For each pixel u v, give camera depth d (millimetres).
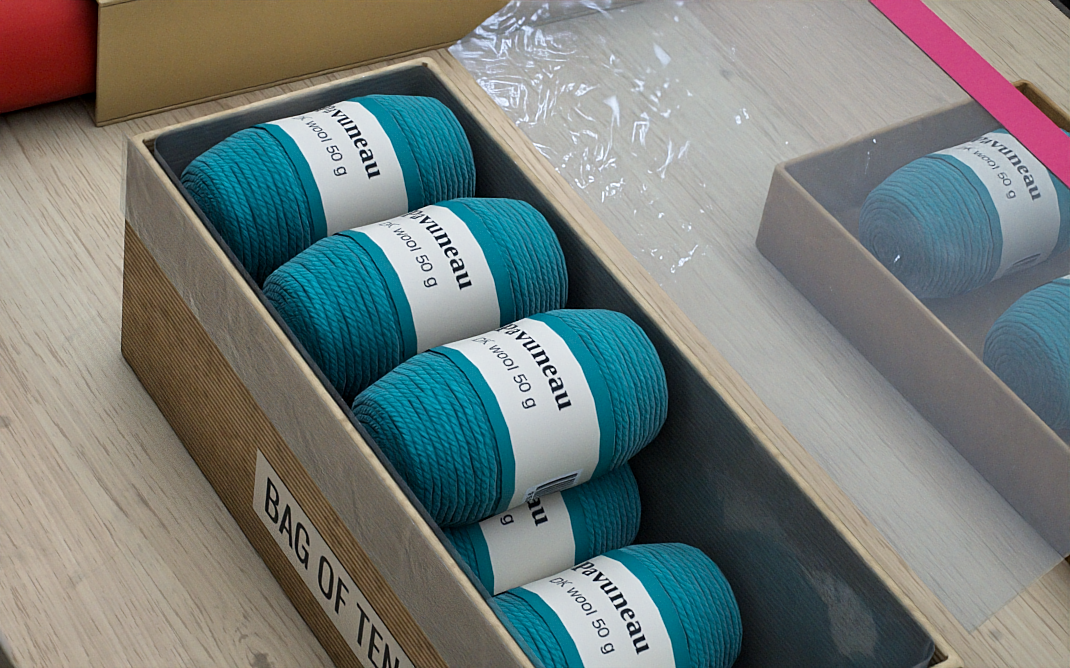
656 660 935
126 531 1020
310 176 995
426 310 960
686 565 956
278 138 1001
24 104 1179
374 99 1031
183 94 1211
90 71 1181
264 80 1231
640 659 932
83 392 1073
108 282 1123
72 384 1075
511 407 919
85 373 1081
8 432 1050
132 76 1187
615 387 938
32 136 1187
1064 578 1070
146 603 995
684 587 947
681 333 1148
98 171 1176
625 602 937
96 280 1123
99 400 1071
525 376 926
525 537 968
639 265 1178
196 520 1030
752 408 1119
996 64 1330
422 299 959
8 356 1082
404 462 909
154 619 990
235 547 1022
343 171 1002
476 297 970
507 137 1232
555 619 925
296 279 955
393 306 953
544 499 974
